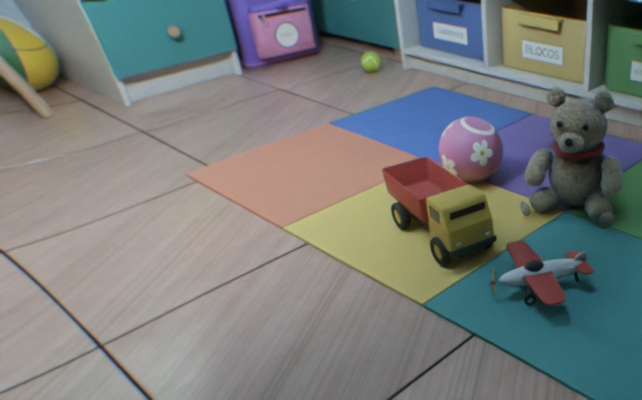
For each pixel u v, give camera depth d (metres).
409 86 1.902
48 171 1.419
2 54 1.772
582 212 1.212
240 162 1.428
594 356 0.862
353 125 1.615
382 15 2.121
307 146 1.501
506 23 1.746
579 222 1.179
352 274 1.052
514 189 1.300
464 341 0.904
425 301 0.974
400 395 0.814
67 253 1.120
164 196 1.305
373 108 1.722
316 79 1.971
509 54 1.791
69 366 0.867
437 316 0.952
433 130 1.583
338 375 0.847
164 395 0.818
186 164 1.440
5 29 1.781
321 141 1.527
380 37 2.183
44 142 1.566
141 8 1.720
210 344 0.904
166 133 1.607
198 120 1.682
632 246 1.104
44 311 0.975
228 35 1.937
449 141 1.245
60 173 1.410
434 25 1.931
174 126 1.649
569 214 1.206
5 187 1.346
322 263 1.081
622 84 1.595
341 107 1.749
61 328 0.939
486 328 0.916
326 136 1.554
